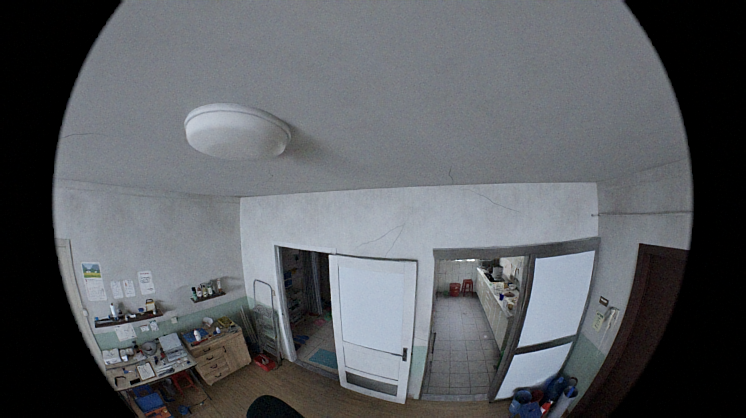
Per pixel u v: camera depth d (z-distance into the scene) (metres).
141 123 0.229
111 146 0.222
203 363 1.145
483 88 0.292
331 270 1.891
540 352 1.072
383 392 1.572
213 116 0.298
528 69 0.203
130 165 0.449
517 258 2.564
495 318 2.633
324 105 0.382
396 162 0.888
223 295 2.103
